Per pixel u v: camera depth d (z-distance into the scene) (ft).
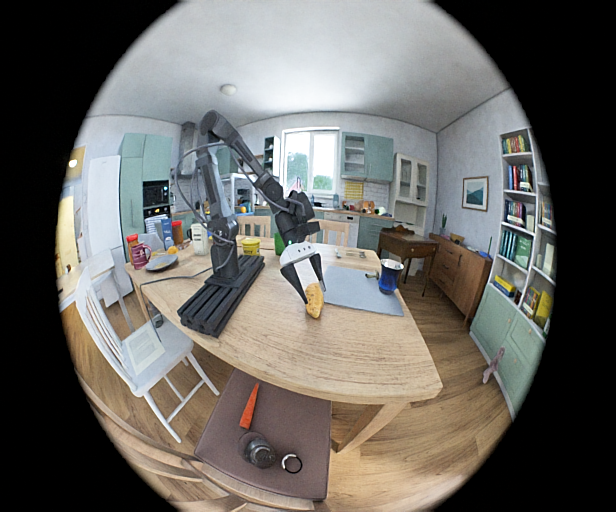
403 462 0.919
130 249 1.459
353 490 0.734
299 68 4.162
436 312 4.700
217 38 1.648
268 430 0.967
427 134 6.366
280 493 0.403
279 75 4.572
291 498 0.381
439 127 5.305
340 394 0.628
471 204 4.061
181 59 1.682
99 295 2.252
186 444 0.959
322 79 4.846
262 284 1.615
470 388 1.460
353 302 1.363
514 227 1.247
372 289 1.583
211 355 3.039
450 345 3.039
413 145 6.965
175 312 0.978
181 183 8.060
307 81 5.066
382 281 1.473
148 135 3.473
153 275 1.433
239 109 7.036
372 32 1.700
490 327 1.979
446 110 3.603
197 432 1.293
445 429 1.045
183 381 2.116
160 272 1.546
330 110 7.633
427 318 4.477
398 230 5.988
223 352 0.787
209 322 0.828
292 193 1.219
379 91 4.820
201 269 1.804
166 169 5.378
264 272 1.890
